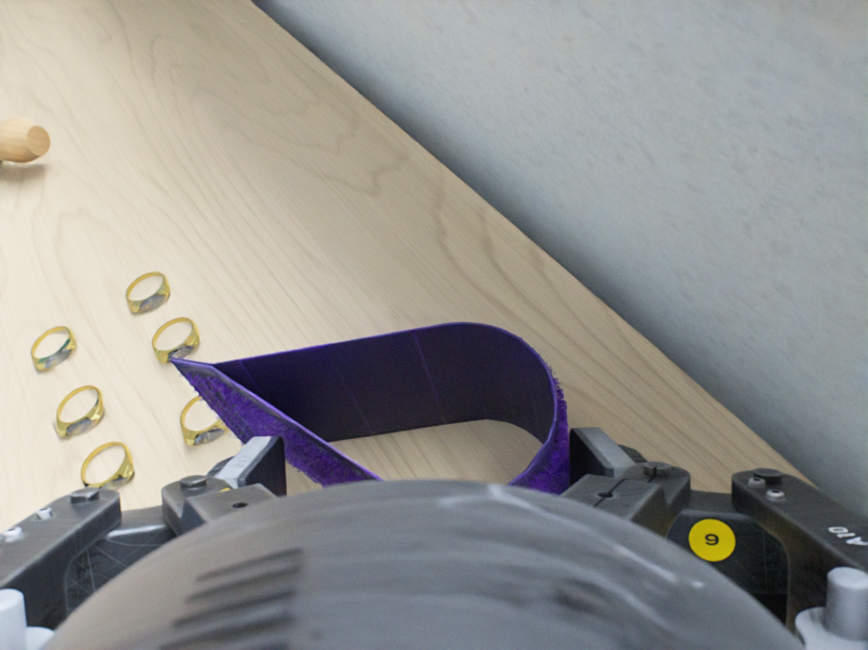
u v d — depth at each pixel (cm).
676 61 16.7
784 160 15.5
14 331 27.4
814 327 17.7
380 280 25.1
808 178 15.2
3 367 26.3
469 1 23.4
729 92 15.8
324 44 39.8
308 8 38.6
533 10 20.5
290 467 21.3
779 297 18.2
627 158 20.7
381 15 30.4
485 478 19.8
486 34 23.6
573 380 21.1
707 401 19.9
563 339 22.1
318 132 31.1
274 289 25.9
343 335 23.9
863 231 14.7
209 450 22.2
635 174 20.8
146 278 27.6
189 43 38.5
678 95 17.3
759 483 11.8
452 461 20.3
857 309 16.1
